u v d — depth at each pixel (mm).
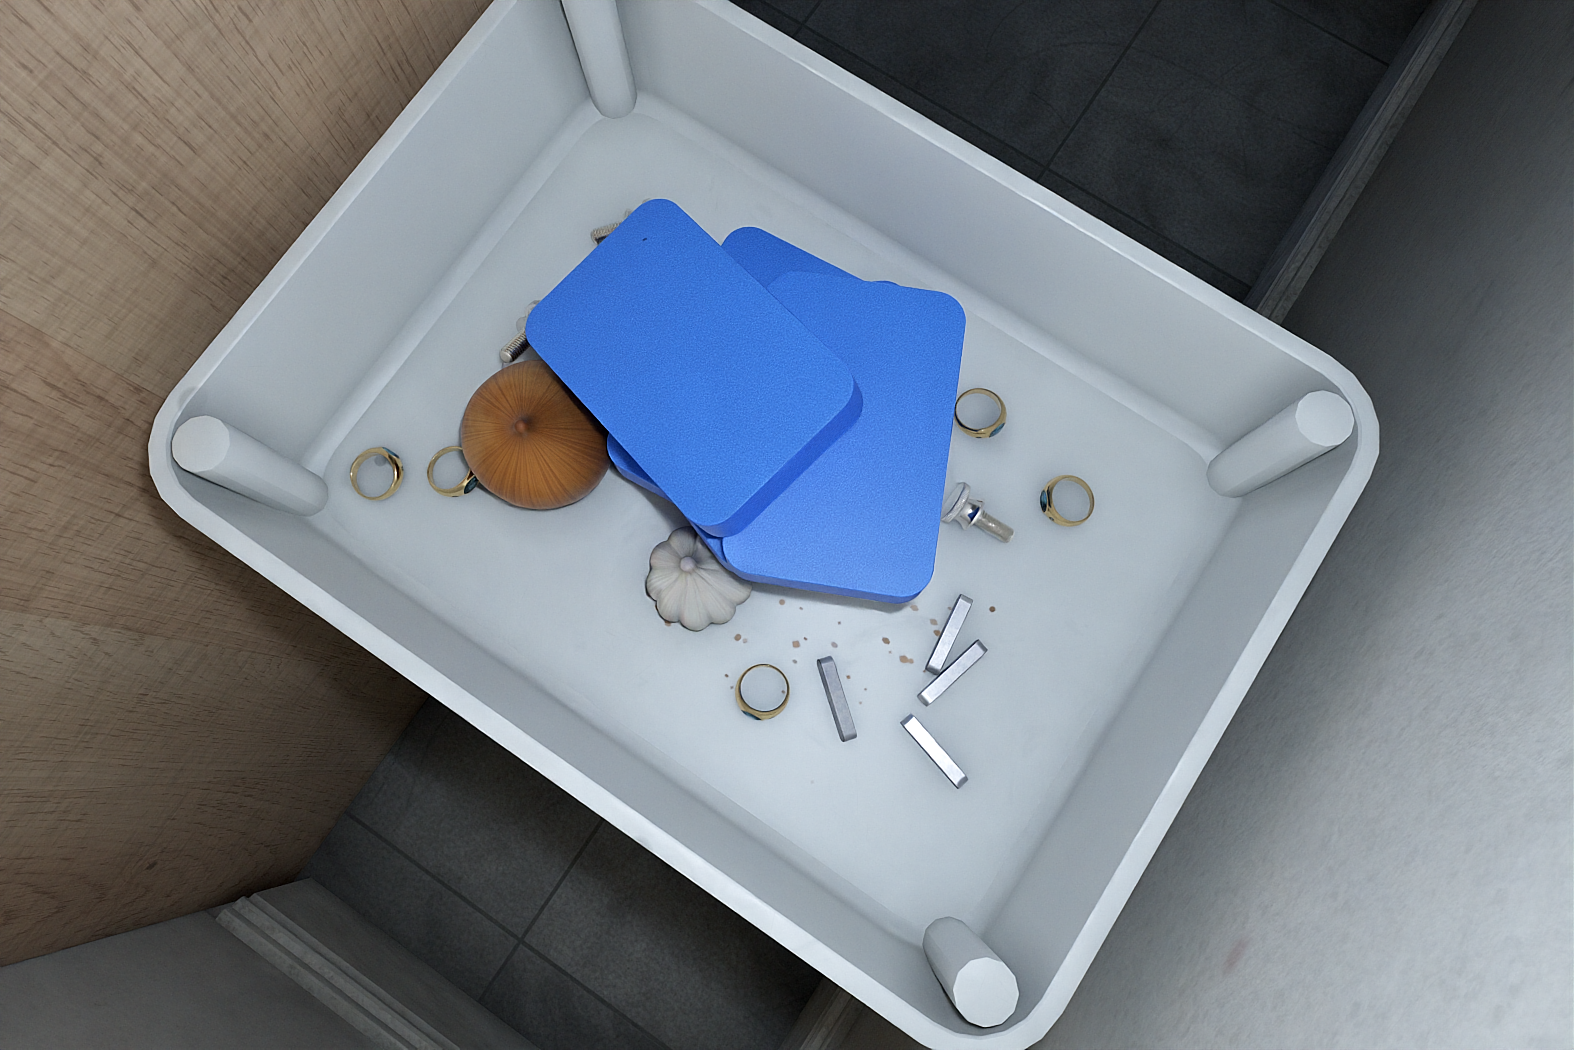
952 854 440
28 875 583
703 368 390
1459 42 947
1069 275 438
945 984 369
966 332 487
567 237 498
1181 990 359
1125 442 476
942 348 407
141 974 697
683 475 381
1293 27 1147
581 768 376
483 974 952
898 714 452
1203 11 1151
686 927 960
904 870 439
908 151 433
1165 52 1141
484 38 430
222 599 594
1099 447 476
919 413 401
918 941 431
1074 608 461
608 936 959
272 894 885
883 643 458
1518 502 348
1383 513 449
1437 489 413
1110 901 360
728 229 498
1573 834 236
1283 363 407
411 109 423
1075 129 1122
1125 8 1152
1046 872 413
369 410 481
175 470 395
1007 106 1128
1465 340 483
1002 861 440
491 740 995
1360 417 395
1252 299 1027
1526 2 793
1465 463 404
